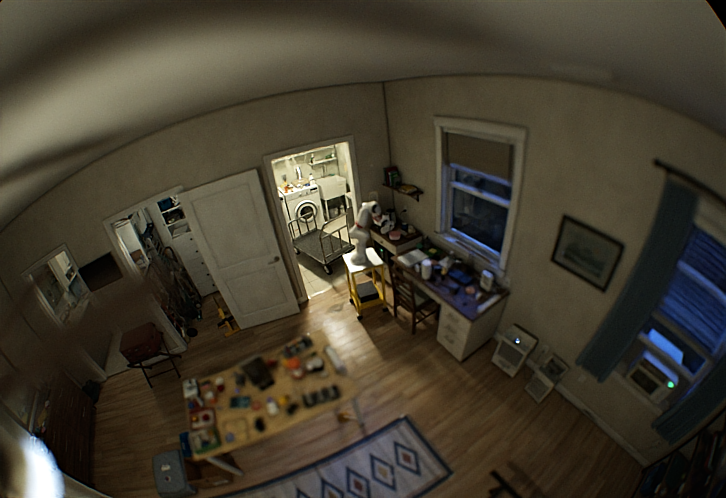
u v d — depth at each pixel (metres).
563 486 1.187
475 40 0.592
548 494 1.191
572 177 1.430
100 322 0.232
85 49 0.136
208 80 0.722
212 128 2.243
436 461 1.785
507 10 0.295
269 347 3.142
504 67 1.153
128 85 0.379
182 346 3.097
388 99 2.920
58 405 1.383
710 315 0.515
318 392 1.772
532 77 1.347
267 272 3.133
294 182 5.322
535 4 0.230
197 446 1.414
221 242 2.745
